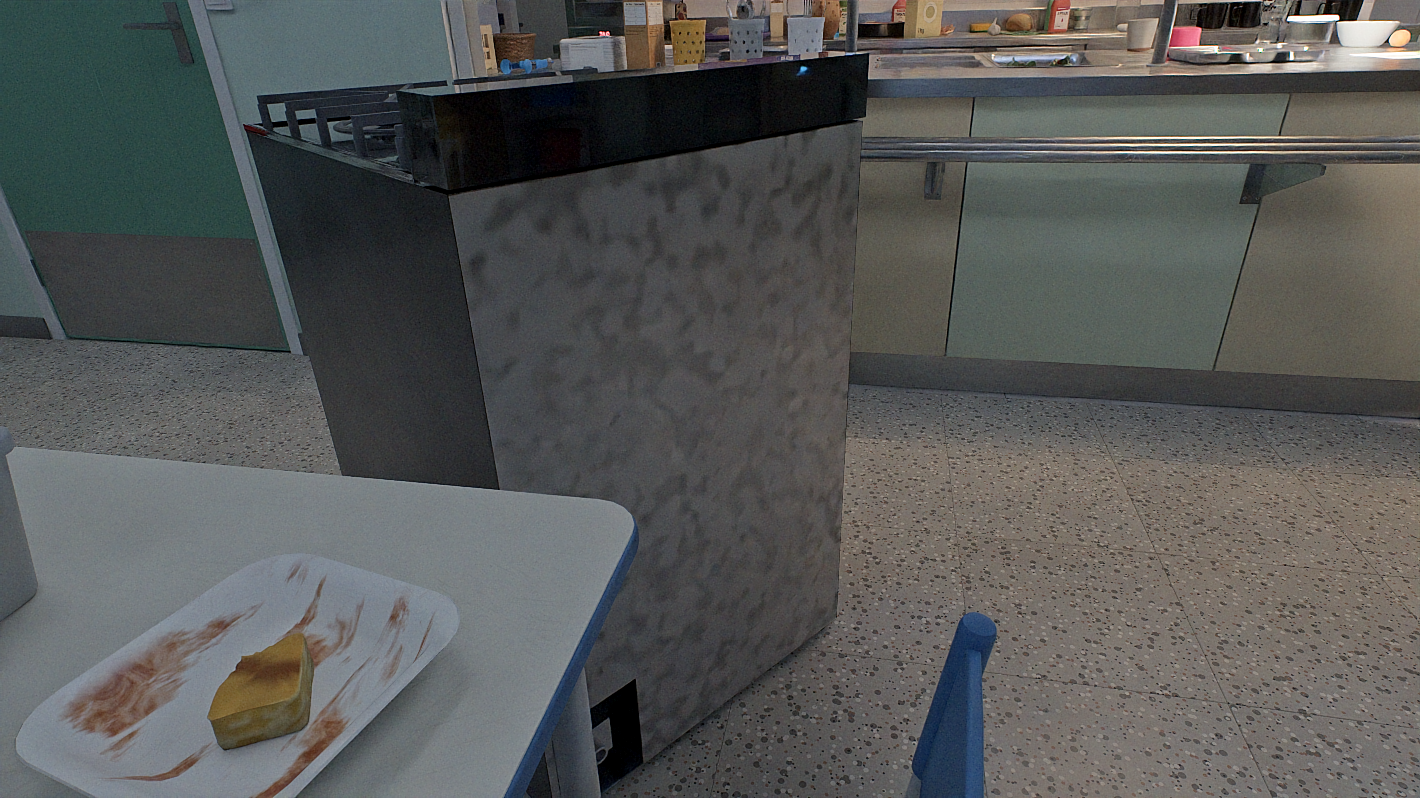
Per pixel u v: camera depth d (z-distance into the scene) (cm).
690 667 121.5
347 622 58.7
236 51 232.0
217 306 273.3
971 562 165.7
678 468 105.6
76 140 255.5
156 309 279.0
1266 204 197.3
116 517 74.7
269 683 50.9
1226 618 149.6
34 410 241.0
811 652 144.1
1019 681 137.0
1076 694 134.2
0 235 278.0
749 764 123.4
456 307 79.4
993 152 177.9
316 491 77.8
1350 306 203.8
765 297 106.9
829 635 147.8
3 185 268.5
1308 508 180.1
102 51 240.2
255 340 276.6
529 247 80.2
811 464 126.8
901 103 203.1
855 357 238.5
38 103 252.2
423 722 52.4
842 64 102.3
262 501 76.4
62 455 85.5
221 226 259.1
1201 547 168.5
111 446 219.8
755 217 100.8
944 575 162.2
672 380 99.8
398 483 78.7
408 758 49.9
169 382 256.8
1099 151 174.2
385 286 92.6
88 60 242.4
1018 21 396.8
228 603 58.4
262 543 70.4
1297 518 176.9
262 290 266.8
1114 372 225.3
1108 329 217.9
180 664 54.8
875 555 168.5
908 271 221.6
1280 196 195.9
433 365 89.4
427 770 49.1
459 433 90.2
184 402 243.4
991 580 160.5
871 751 125.0
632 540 69.8
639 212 88.2
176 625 55.7
